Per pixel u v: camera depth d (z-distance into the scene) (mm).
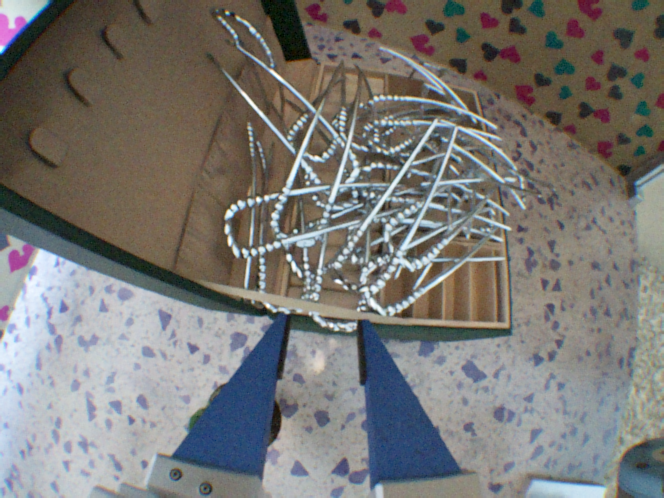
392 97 209
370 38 454
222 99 169
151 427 250
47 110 62
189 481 57
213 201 168
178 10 111
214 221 169
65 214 77
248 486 59
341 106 205
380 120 198
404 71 429
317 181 179
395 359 292
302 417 269
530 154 396
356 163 187
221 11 106
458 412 276
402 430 80
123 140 99
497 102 428
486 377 290
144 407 256
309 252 203
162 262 130
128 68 93
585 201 380
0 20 122
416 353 295
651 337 1149
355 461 256
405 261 168
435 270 216
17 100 51
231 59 170
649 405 1010
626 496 111
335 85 231
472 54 397
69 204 78
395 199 187
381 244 211
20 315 266
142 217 116
